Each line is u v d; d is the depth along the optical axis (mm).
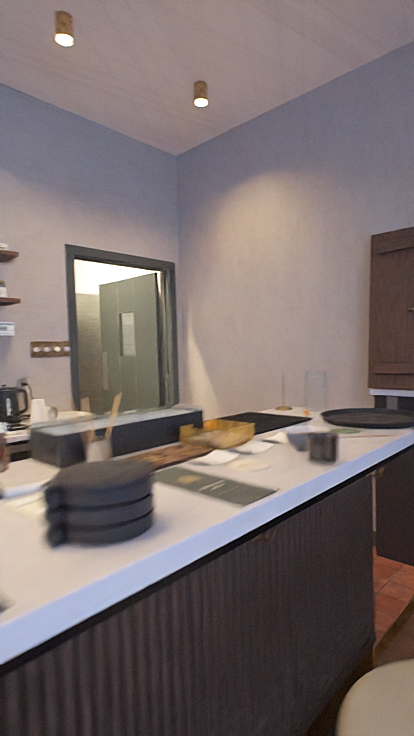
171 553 592
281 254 3240
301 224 3111
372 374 2648
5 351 2860
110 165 3447
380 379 2613
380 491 2695
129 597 577
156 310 3975
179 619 945
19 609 452
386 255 2614
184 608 957
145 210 3710
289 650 1274
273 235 3279
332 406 3019
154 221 3784
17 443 2326
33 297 2996
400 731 638
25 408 2794
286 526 1257
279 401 3321
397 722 654
